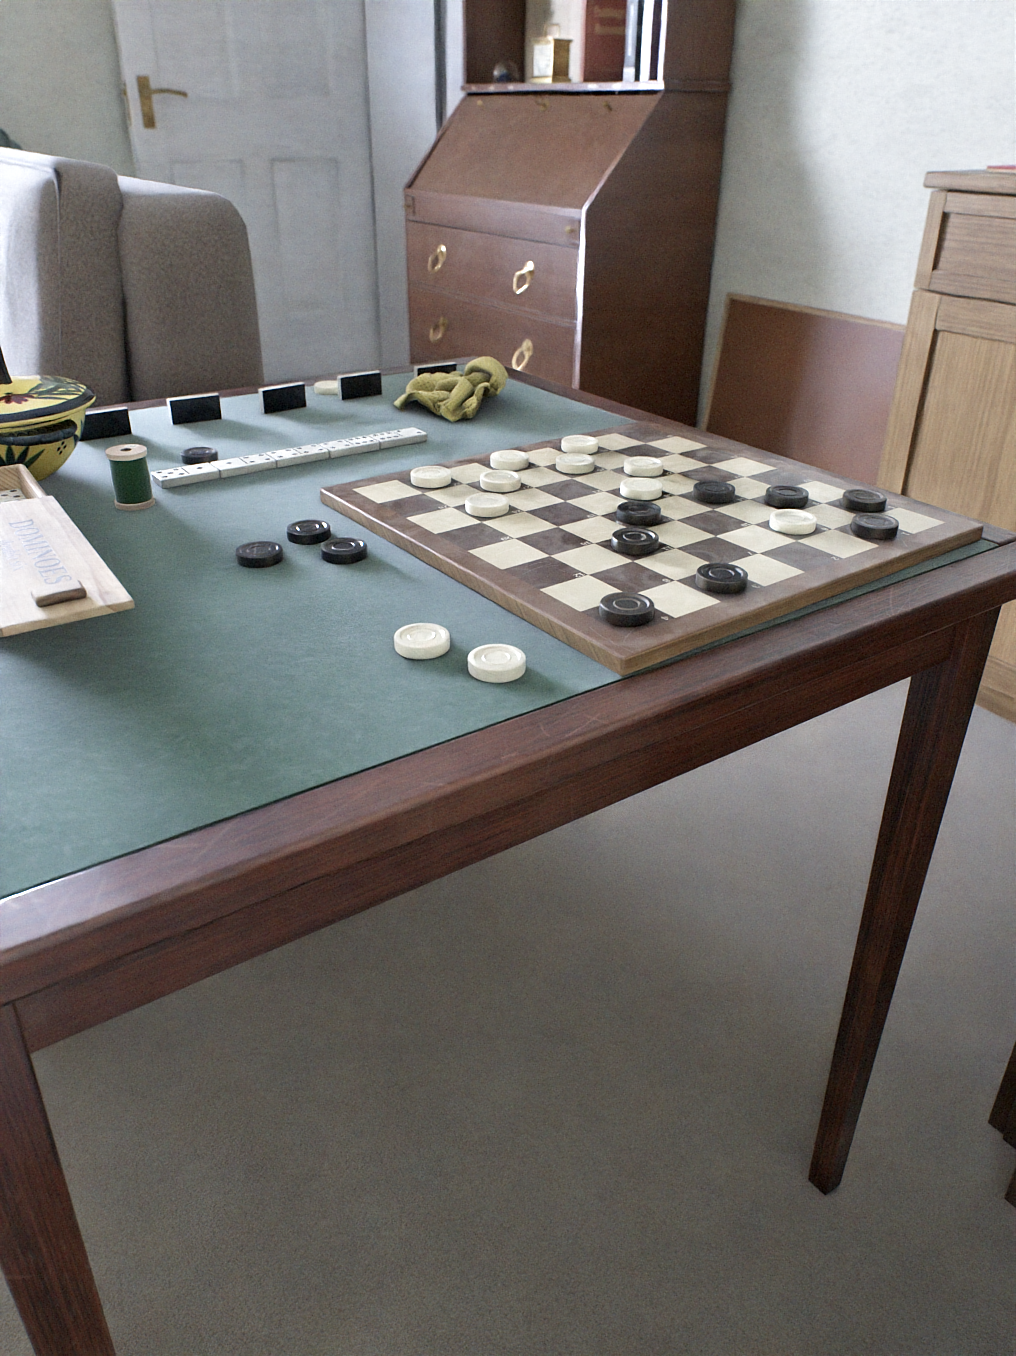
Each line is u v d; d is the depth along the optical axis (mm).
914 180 2155
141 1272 976
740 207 2542
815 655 585
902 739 805
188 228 1260
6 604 510
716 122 2468
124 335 1329
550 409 1040
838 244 2344
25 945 373
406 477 808
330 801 451
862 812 1622
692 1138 1107
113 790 458
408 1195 1047
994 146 2003
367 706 523
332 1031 1231
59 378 837
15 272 1312
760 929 1389
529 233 2548
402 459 889
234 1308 947
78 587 514
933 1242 1007
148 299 1276
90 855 418
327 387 1081
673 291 2601
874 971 901
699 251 2597
